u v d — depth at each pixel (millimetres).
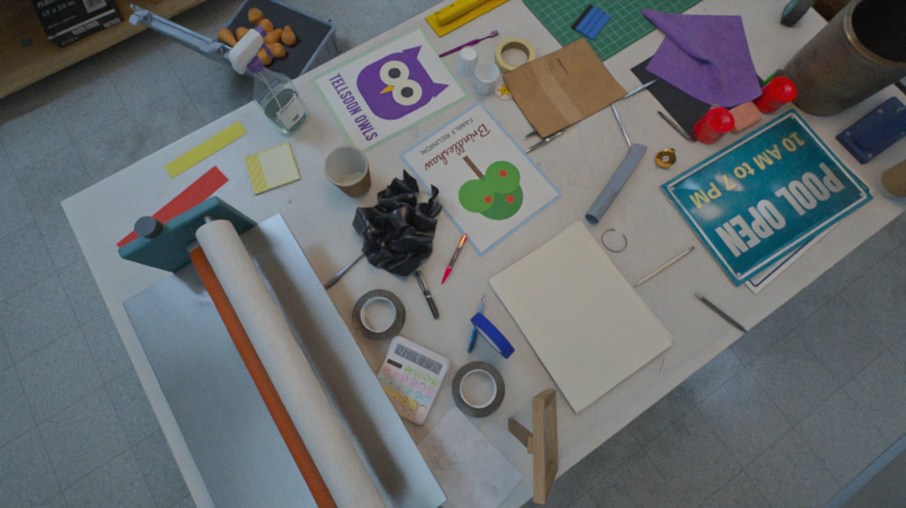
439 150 1027
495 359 901
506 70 1072
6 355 1753
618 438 1695
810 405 1736
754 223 980
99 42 1961
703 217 982
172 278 833
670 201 996
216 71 2124
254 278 707
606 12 1139
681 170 1022
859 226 989
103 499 1618
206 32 2185
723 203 992
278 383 653
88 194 989
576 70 1087
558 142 1038
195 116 2056
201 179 1001
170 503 1617
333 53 2116
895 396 1749
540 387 887
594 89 1074
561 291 931
